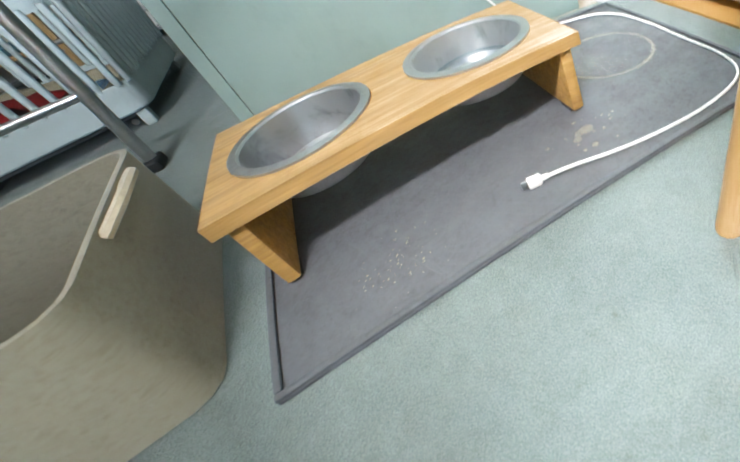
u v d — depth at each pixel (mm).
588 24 667
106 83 563
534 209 374
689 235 351
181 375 225
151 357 208
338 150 300
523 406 251
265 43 418
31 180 491
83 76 484
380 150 457
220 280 320
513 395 257
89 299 181
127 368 195
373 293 311
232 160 298
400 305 303
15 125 347
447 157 437
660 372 268
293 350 271
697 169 407
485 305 308
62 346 165
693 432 239
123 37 583
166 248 270
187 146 518
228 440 224
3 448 153
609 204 380
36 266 263
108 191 239
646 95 498
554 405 252
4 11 310
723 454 228
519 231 356
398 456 225
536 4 672
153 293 231
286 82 455
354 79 395
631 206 377
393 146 460
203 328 261
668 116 465
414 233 358
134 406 202
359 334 283
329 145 307
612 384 263
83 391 177
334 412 242
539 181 391
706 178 398
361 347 276
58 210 265
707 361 272
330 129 399
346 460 221
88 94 391
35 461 166
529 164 420
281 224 335
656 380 264
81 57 655
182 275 272
